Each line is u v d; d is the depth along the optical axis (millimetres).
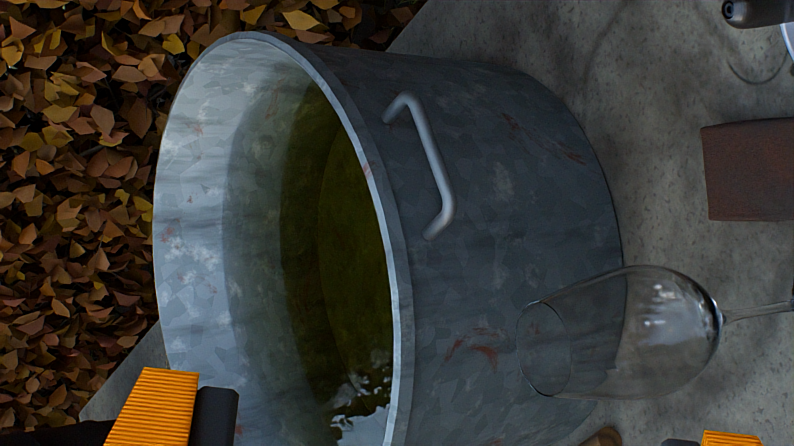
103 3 1989
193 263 1632
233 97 1566
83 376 2946
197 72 1524
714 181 1318
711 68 1343
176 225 1621
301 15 1990
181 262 1628
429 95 1407
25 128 2121
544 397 1430
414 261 1315
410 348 1306
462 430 1383
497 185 1382
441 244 1332
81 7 2011
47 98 2057
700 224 1369
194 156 1600
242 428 1600
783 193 1263
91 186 2294
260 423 1607
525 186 1399
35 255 2558
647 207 1417
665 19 1378
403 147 1347
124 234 2405
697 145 1363
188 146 1592
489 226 1364
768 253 1313
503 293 1366
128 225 2376
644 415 1445
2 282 3190
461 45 1600
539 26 1506
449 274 1334
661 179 1400
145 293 2733
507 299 1369
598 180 1447
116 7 1986
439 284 1327
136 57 2008
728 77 1329
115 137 2127
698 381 1389
